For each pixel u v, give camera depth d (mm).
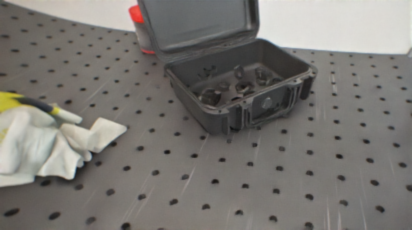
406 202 400
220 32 616
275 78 603
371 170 442
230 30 625
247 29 644
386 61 699
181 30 566
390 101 578
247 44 624
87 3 794
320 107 563
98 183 419
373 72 663
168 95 590
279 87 495
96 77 637
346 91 605
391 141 491
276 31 735
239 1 611
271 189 413
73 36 774
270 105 516
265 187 415
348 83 629
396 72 661
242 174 433
